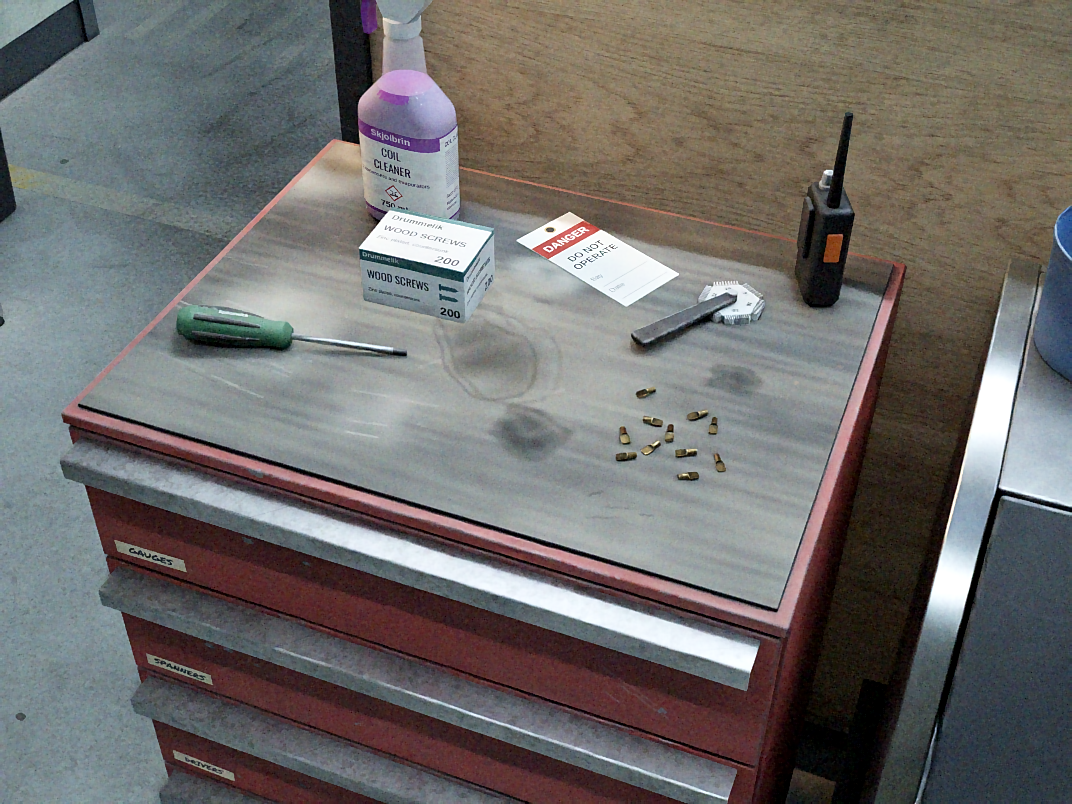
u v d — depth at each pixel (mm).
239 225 3027
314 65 3597
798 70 1328
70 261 2918
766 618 1013
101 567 2262
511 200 1431
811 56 1314
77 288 2845
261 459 1133
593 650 1106
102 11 3826
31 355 2678
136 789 1946
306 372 1215
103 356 2678
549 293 1308
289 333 1226
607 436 1156
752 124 1382
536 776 1250
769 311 1290
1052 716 1021
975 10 1230
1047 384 1152
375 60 1504
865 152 1355
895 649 1768
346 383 1204
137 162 3223
